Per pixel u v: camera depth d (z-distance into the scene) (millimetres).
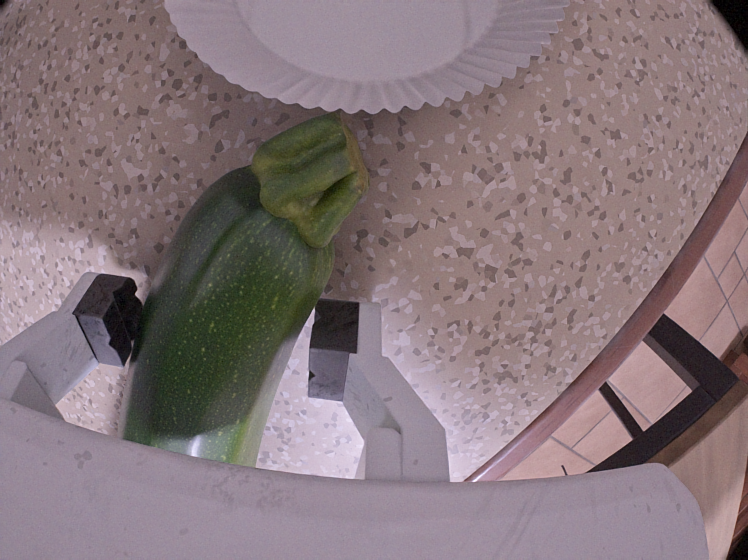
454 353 114
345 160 67
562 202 97
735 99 78
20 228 104
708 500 189
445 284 106
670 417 194
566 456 1294
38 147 93
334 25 83
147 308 80
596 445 1277
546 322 110
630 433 594
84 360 83
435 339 112
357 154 74
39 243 105
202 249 69
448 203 99
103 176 97
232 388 79
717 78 76
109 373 123
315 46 85
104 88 88
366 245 103
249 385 81
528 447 128
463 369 116
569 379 117
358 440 127
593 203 96
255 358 78
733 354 1093
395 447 63
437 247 103
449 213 99
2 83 84
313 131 68
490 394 119
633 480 52
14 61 81
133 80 87
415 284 107
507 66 67
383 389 73
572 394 119
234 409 82
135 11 79
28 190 99
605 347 114
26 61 82
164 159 96
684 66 77
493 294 107
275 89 73
